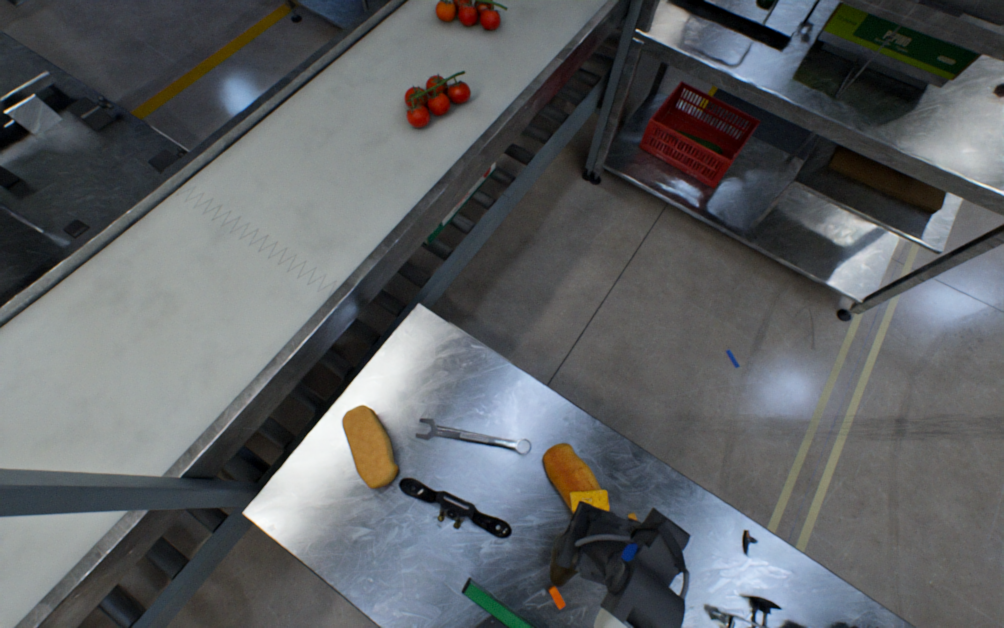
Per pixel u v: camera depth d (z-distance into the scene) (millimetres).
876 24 1396
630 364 1928
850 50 1478
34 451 879
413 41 1343
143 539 854
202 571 1171
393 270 1114
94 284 1012
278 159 1162
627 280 2080
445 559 922
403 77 1286
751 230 2031
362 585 899
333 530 933
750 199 2096
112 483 664
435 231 1523
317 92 1253
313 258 1057
